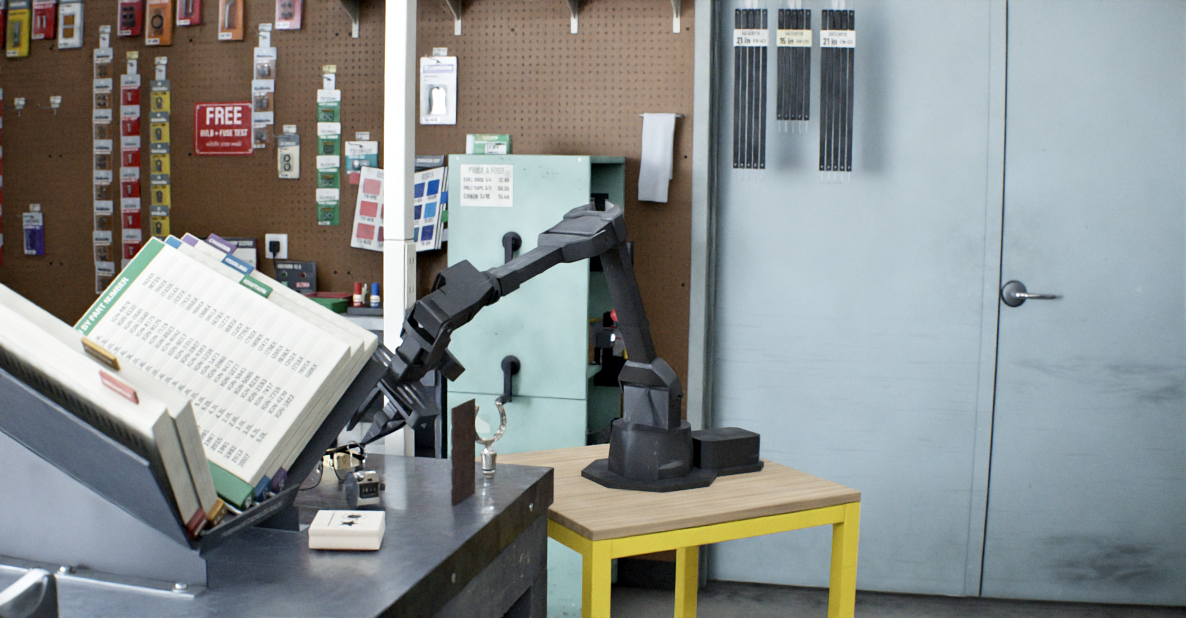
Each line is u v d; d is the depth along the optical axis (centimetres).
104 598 123.4
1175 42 396.5
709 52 421.4
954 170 418.9
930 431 430.2
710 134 428.4
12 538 133.1
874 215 426.8
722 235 439.6
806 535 444.1
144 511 124.1
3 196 493.6
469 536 149.3
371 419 435.1
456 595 146.4
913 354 428.8
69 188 485.4
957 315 423.9
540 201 388.6
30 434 125.1
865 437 435.6
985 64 412.6
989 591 431.0
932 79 417.3
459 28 440.7
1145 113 401.7
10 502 132.6
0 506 133.0
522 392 396.6
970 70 414.0
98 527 130.0
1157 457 412.6
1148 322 408.8
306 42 455.2
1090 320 413.5
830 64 404.5
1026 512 425.2
